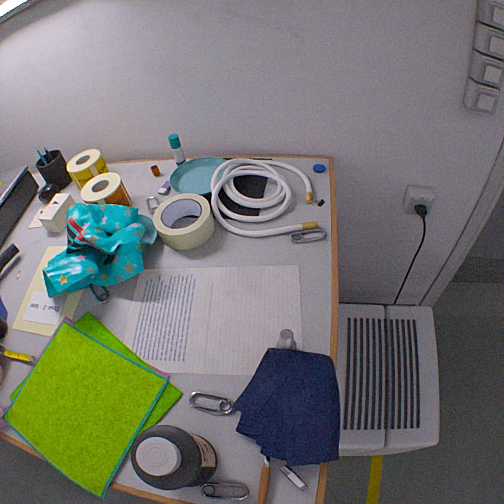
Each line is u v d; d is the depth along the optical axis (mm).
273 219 681
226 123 776
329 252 617
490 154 693
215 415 459
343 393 725
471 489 867
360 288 1320
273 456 396
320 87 658
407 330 798
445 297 1433
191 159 843
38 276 657
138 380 493
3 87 670
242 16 533
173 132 814
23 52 581
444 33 469
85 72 659
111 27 555
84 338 547
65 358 524
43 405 469
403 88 615
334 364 488
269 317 549
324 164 777
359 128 732
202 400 475
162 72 664
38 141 856
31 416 455
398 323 811
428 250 1063
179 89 702
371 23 501
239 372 497
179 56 626
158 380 491
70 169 772
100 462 409
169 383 490
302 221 670
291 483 385
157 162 855
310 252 622
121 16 531
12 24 494
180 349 529
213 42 592
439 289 1231
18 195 775
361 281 1277
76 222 609
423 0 418
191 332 546
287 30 551
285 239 646
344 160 822
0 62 592
